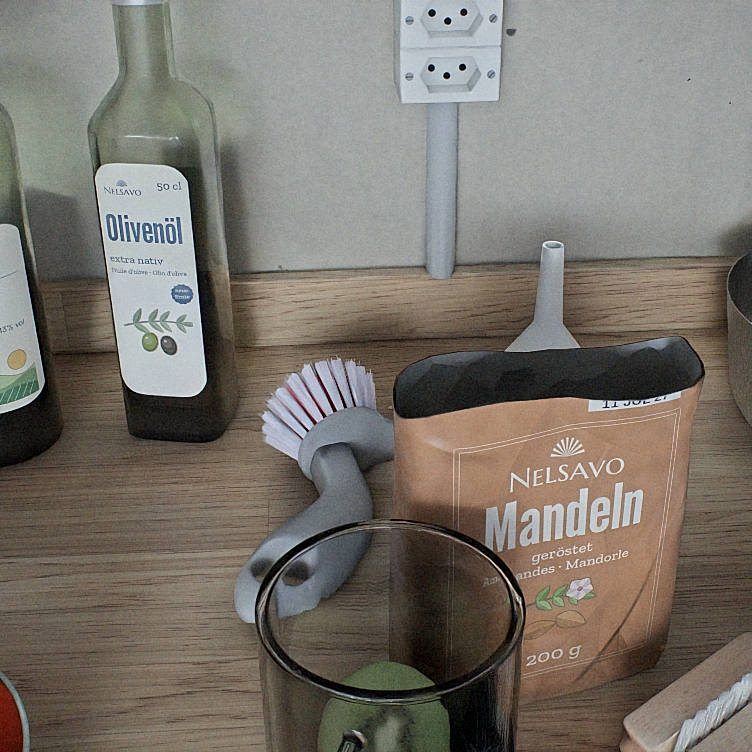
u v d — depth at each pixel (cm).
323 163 76.5
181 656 54.8
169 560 61.0
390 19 72.1
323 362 65.1
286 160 76.3
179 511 64.7
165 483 67.0
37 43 71.4
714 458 68.6
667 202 79.5
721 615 56.9
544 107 75.6
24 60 71.9
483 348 80.5
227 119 74.6
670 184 78.9
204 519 64.0
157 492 66.2
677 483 48.1
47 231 77.6
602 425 45.4
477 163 77.2
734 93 76.0
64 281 78.8
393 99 74.7
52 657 54.8
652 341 48.9
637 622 51.1
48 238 77.9
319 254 79.8
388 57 73.3
